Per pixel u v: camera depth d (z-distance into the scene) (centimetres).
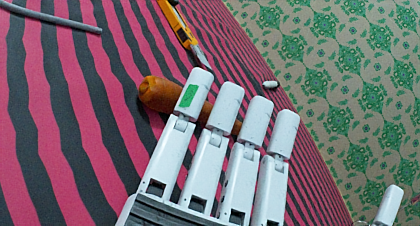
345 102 59.0
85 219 11.4
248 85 44.9
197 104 13.4
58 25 16.6
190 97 13.3
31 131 11.2
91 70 17.7
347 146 59.3
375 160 55.1
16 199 8.4
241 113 35.1
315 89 63.0
